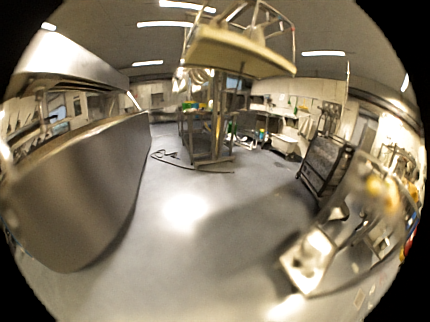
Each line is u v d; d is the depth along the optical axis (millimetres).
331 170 833
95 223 450
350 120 1969
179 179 1518
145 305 308
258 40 665
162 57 3574
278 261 512
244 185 1447
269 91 2556
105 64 930
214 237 836
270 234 828
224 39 454
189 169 1742
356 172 251
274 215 1008
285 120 2353
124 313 197
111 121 2372
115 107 4454
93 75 744
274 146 2427
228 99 6719
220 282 520
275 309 287
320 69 2301
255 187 1411
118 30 1062
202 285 500
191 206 1124
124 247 640
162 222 926
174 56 3660
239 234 856
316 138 1146
